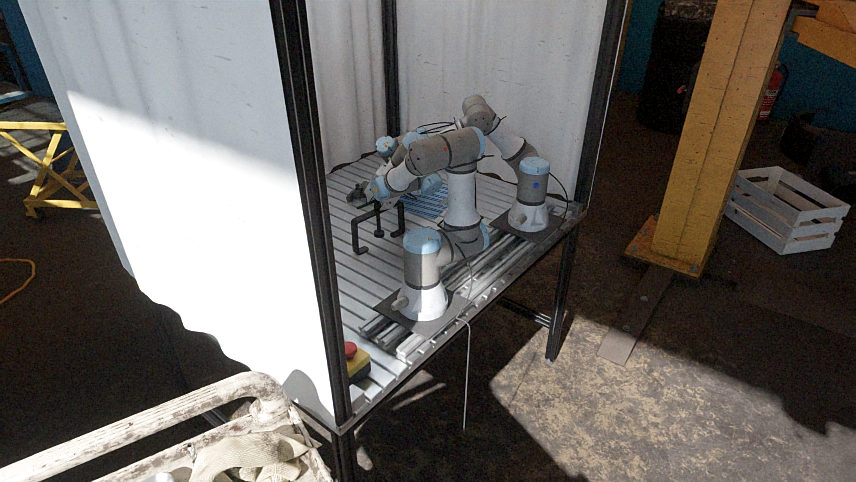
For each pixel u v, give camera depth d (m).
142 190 1.176
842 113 4.360
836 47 1.738
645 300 2.507
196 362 2.250
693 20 4.211
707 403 2.067
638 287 2.593
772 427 1.975
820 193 2.960
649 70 4.340
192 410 0.883
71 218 3.246
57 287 2.679
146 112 1.013
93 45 1.029
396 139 1.678
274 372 1.138
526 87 1.820
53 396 2.099
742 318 2.479
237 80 0.764
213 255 1.085
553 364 2.239
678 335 2.384
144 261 1.354
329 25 1.876
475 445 1.911
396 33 2.055
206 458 0.814
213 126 0.851
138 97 1.009
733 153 2.374
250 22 0.693
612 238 3.053
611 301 2.583
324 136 2.006
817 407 2.051
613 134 4.363
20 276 2.756
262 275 0.986
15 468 0.787
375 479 1.801
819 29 1.827
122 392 2.116
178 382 1.809
